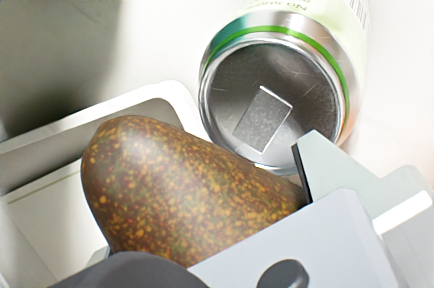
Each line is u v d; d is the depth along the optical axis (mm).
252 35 194
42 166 414
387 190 82
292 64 191
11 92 403
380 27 294
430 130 304
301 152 124
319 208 66
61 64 377
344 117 194
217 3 322
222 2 321
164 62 348
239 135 207
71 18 360
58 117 395
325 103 192
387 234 77
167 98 326
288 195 132
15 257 470
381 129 314
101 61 364
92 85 374
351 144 324
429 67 292
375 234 58
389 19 291
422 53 291
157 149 124
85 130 386
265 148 205
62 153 402
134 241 121
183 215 120
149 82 357
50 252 441
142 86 360
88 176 125
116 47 356
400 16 288
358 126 319
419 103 301
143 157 123
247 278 62
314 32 193
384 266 52
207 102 208
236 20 205
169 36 340
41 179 412
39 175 419
